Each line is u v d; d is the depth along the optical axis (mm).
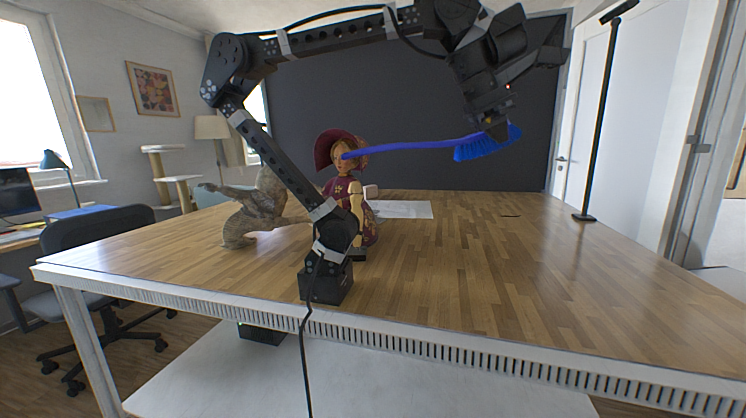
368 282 592
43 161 1657
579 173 1884
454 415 906
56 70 1967
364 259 692
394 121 1535
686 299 495
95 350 884
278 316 505
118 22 2260
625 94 1503
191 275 653
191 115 2918
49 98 1927
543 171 1379
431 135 1495
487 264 654
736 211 1356
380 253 739
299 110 1689
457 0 374
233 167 3504
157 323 1753
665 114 1277
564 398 950
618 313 464
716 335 407
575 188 1929
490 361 400
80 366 1298
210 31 2942
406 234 875
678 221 1293
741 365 355
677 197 1259
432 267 649
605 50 1634
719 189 1211
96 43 2126
